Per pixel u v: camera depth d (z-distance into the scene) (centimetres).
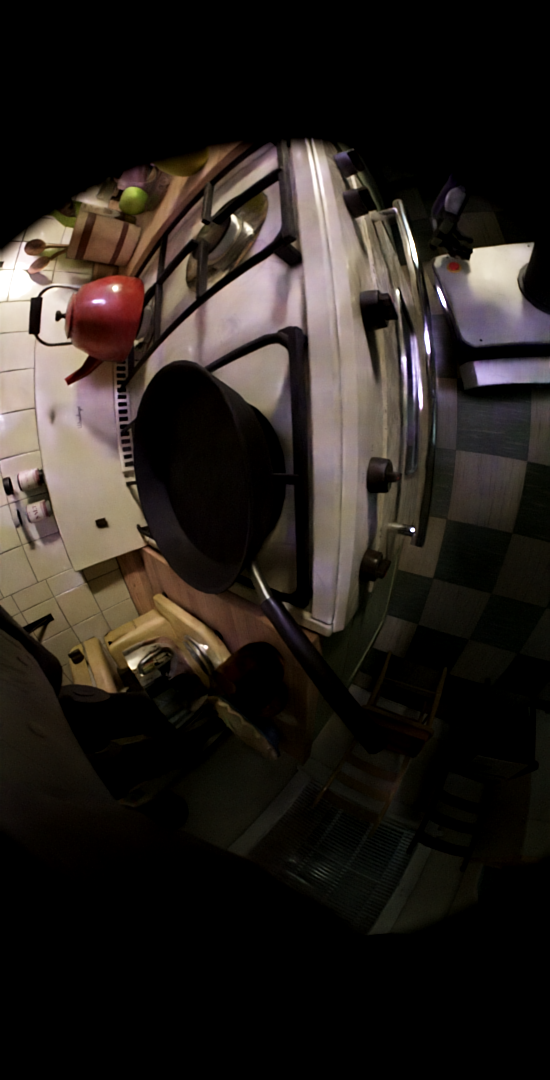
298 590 22.7
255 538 18.3
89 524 43.6
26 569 35.2
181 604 50.5
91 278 21.6
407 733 75.0
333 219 7.5
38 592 38.3
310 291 12.0
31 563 36.2
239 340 19.2
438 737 102.6
